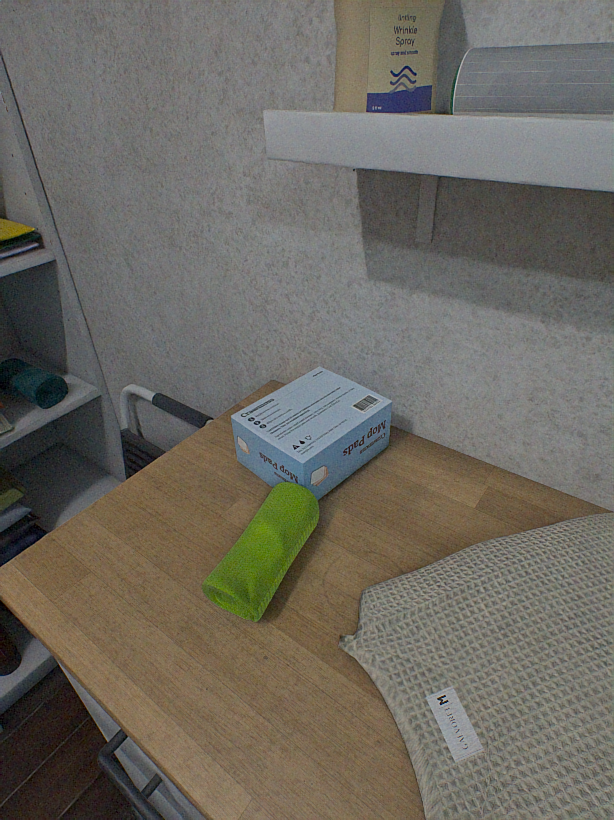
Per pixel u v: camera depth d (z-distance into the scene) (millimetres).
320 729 371
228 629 439
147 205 760
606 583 420
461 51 418
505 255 476
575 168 294
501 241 472
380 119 349
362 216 548
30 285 1104
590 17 360
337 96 398
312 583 474
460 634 406
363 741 364
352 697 389
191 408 961
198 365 889
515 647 389
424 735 363
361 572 482
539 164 304
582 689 355
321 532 524
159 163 700
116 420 1216
